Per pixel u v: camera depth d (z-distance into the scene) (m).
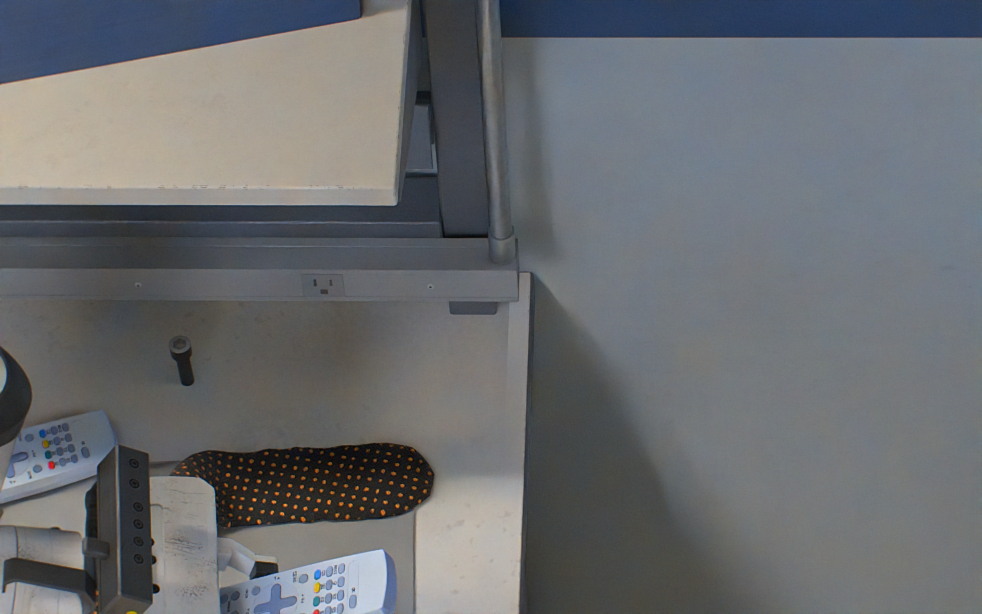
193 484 2.037
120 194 1.903
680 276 2.420
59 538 1.946
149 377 2.368
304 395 2.351
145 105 1.938
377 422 2.332
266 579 2.016
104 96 1.944
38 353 2.387
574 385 2.557
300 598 1.992
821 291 2.430
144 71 1.956
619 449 2.639
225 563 2.027
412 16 2.018
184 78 1.951
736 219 2.354
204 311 2.406
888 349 2.495
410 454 2.300
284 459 2.302
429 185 2.298
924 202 2.327
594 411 2.590
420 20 2.090
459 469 2.302
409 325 2.389
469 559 2.251
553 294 2.447
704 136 2.269
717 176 2.309
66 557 1.933
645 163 2.299
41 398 2.359
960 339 2.480
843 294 2.433
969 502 2.691
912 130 2.254
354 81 1.944
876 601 2.845
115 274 2.290
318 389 2.354
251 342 2.385
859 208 2.336
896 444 2.616
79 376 2.371
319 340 2.383
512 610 2.222
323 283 2.290
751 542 2.763
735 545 2.768
